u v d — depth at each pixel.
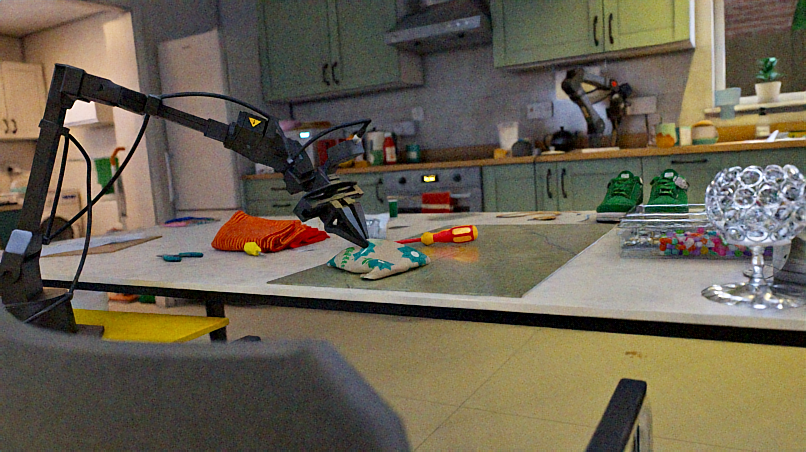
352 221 0.970
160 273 1.109
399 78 3.621
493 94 3.674
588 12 3.044
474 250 1.095
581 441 1.904
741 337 0.667
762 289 0.650
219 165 3.979
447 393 2.367
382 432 0.309
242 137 0.974
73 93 0.877
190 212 4.181
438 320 3.421
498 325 3.238
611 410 0.564
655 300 0.677
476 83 3.718
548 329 3.102
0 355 0.383
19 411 0.364
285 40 4.010
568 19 3.097
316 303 0.963
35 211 0.901
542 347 2.829
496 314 0.810
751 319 0.593
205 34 3.879
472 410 2.194
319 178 0.987
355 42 3.745
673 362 2.516
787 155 2.485
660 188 1.347
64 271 1.219
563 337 2.954
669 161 2.712
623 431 0.521
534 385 2.383
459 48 3.740
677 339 2.800
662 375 2.386
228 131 0.976
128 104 0.908
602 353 2.688
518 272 0.872
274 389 0.303
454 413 2.180
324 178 0.981
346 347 3.046
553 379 2.430
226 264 1.159
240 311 3.979
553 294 0.739
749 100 3.157
